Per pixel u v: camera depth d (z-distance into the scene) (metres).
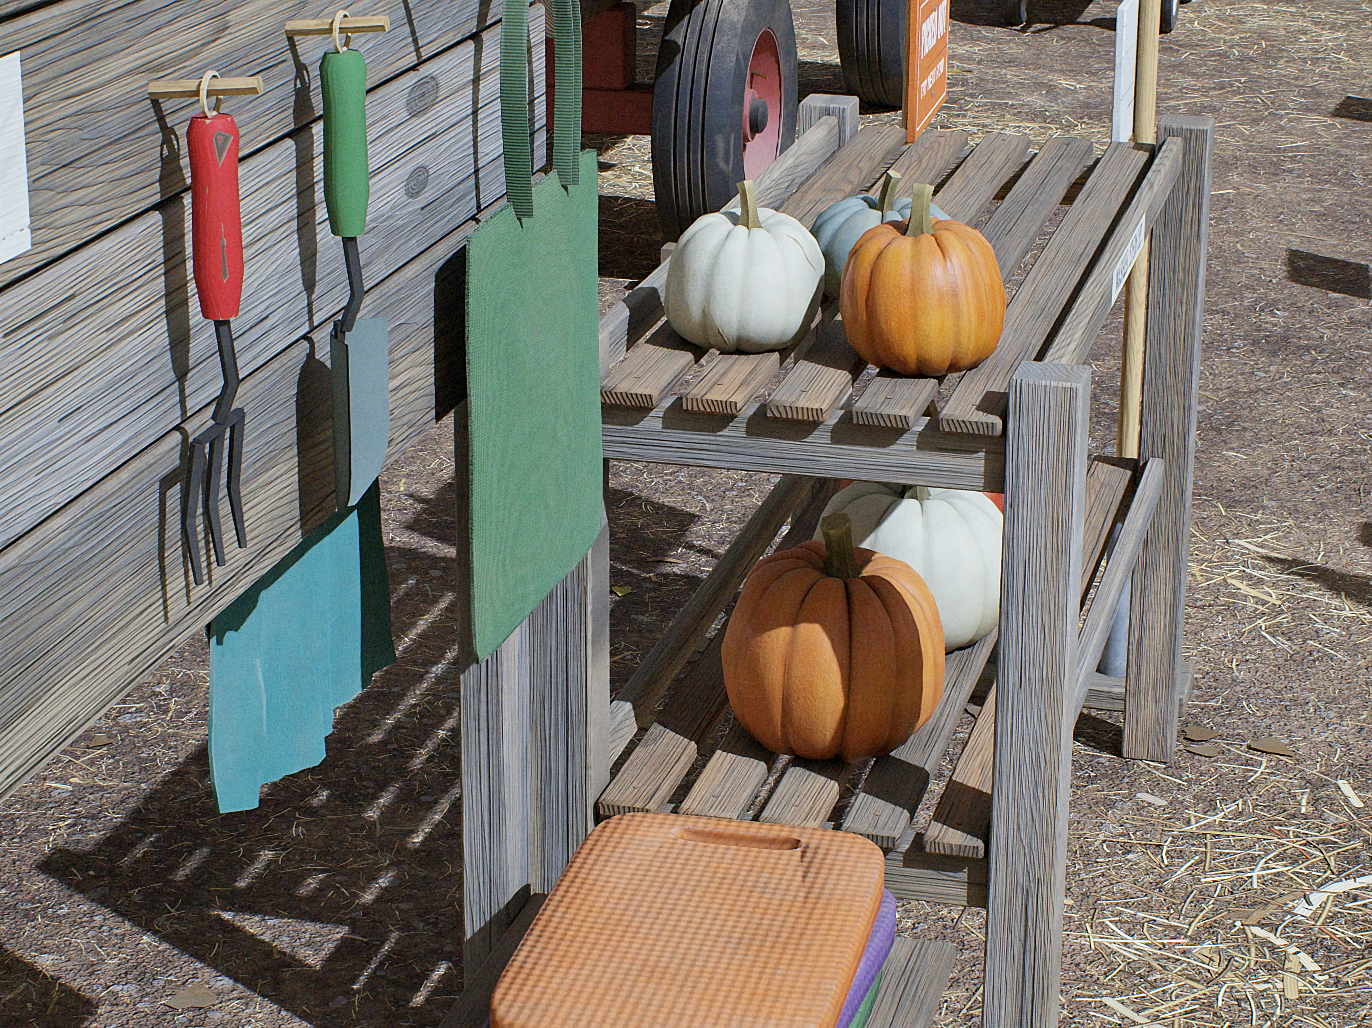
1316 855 4.044
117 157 1.816
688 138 6.568
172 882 3.945
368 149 2.226
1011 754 3.043
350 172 2.063
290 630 2.406
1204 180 4.058
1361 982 3.706
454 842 4.066
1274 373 6.177
